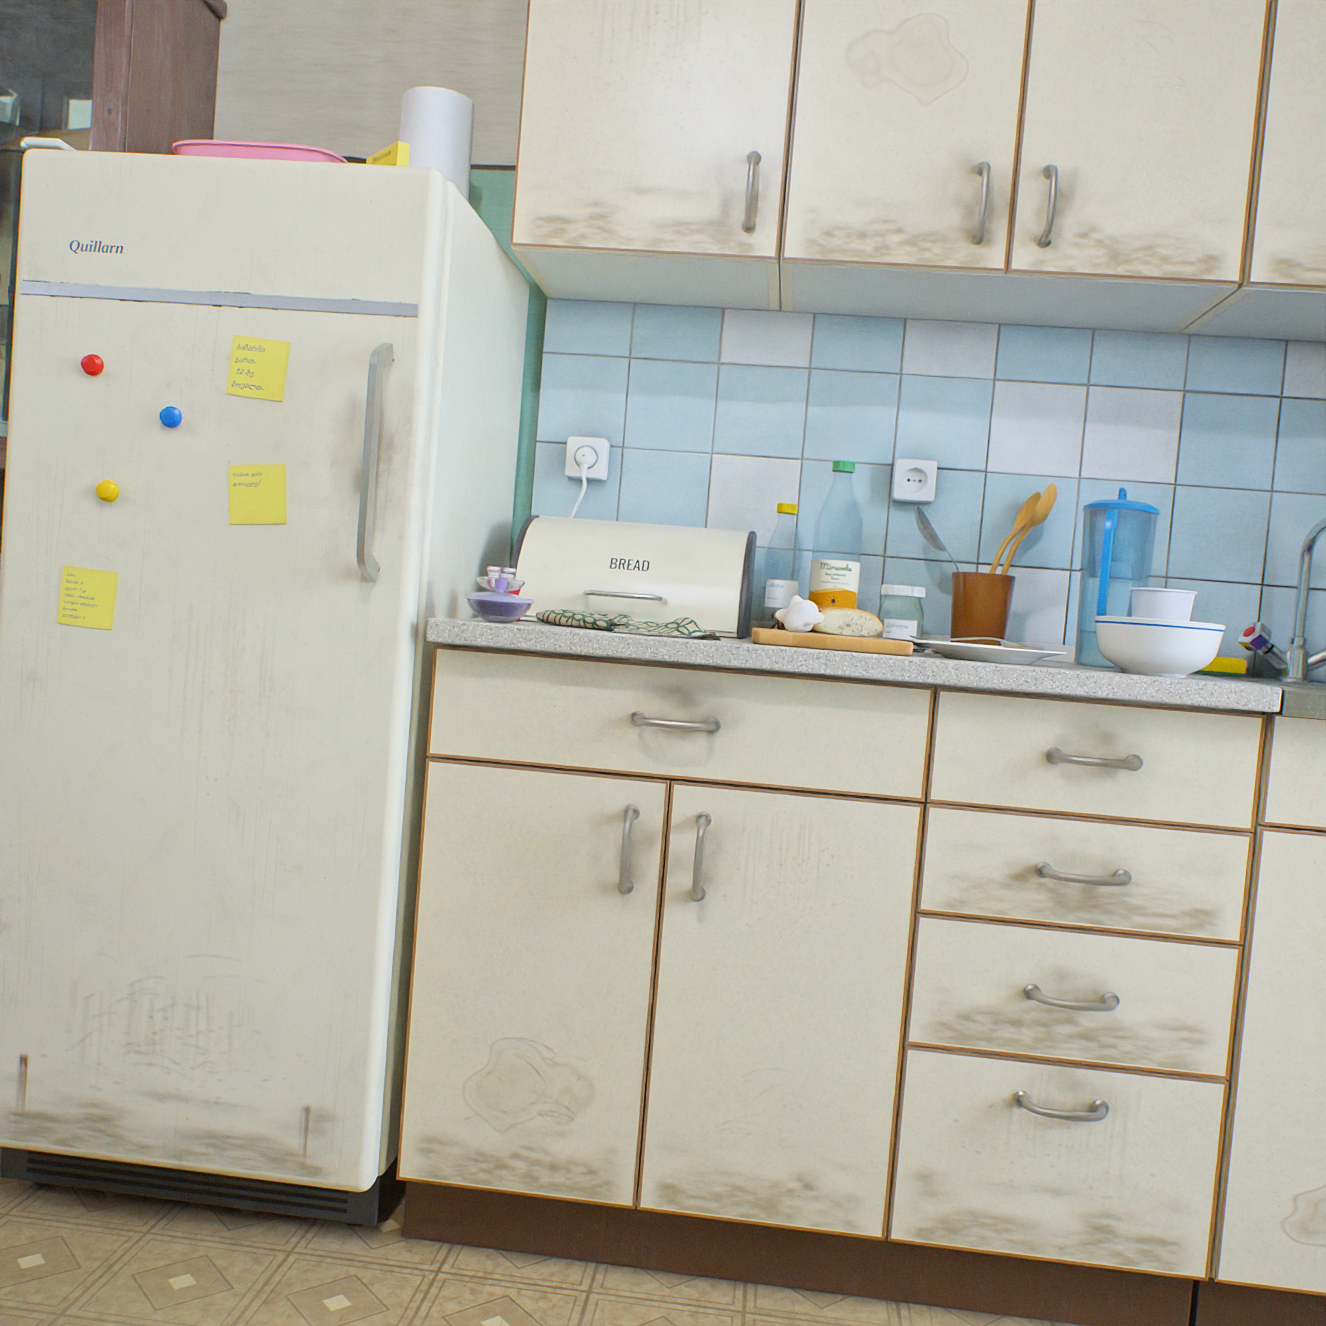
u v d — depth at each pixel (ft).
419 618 5.479
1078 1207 5.221
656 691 5.313
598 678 5.335
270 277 5.275
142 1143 5.476
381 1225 5.777
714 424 7.046
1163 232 5.827
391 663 5.286
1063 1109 5.212
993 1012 5.225
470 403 5.947
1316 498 6.743
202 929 5.412
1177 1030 5.155
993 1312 5.436
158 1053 5.453
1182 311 6.333
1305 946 5.093
